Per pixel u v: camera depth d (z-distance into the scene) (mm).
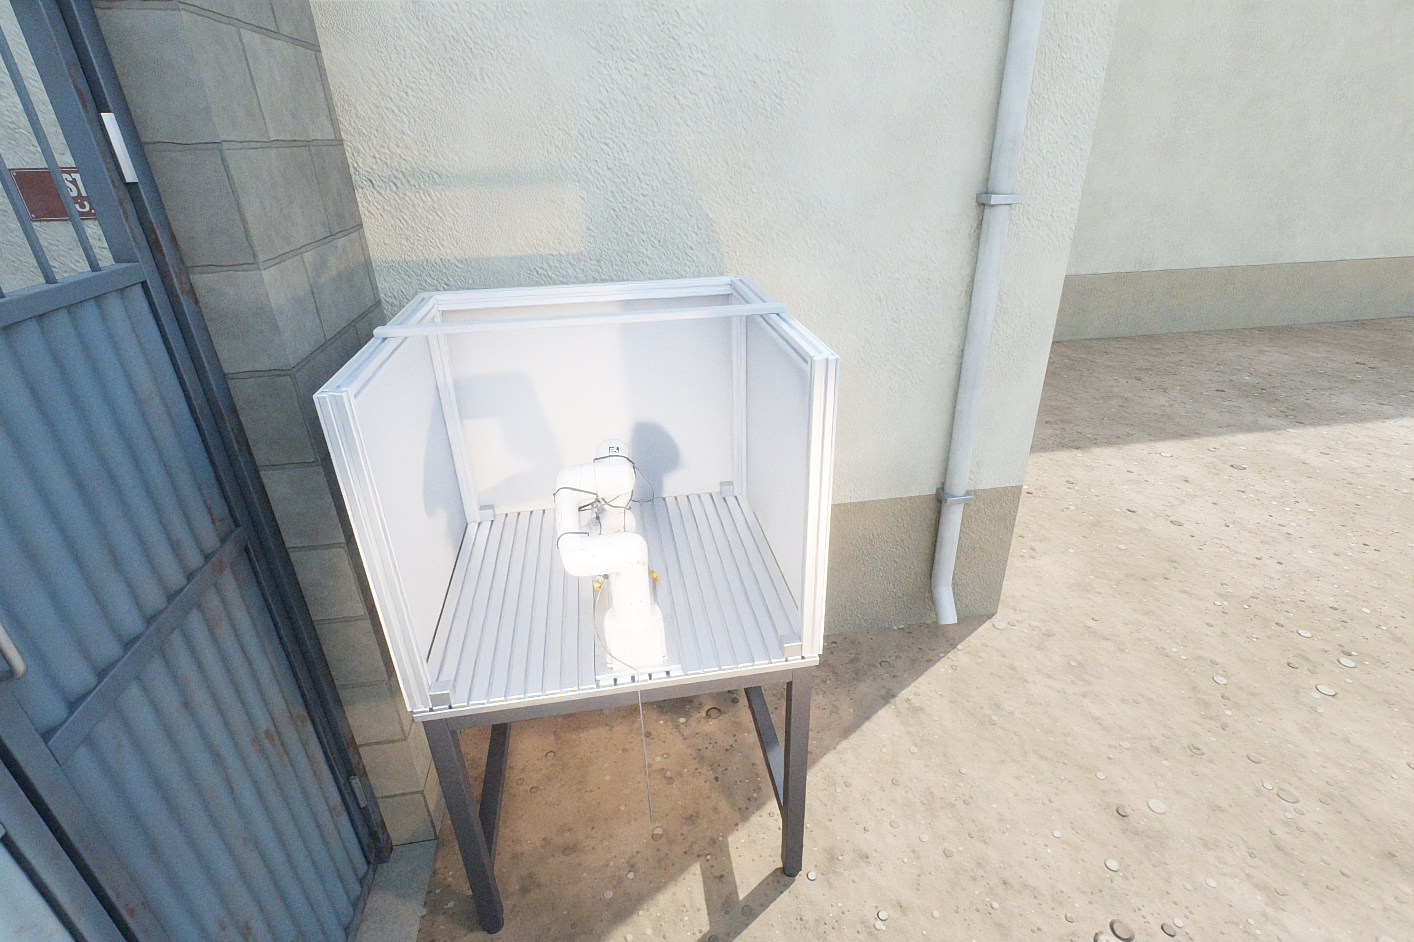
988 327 2181
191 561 1223
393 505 1392
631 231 1952
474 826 1562
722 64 1807
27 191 1676
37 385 936
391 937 1738
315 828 1567
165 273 1194
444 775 1478
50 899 871
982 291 2132
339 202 1679
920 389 2328
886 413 2347
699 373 2006
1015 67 1864
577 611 1653
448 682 1395
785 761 1696
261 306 1289
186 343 1249
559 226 1915
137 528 1102
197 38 1124
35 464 921
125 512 1064
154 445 1145
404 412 1528
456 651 1533
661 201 1930
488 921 1714
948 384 2338
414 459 1570
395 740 1794
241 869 1292
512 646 1562
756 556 1852
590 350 1920
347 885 1722
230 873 1244
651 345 1944
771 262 2056
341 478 1142
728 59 1805
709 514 2060
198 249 1231
